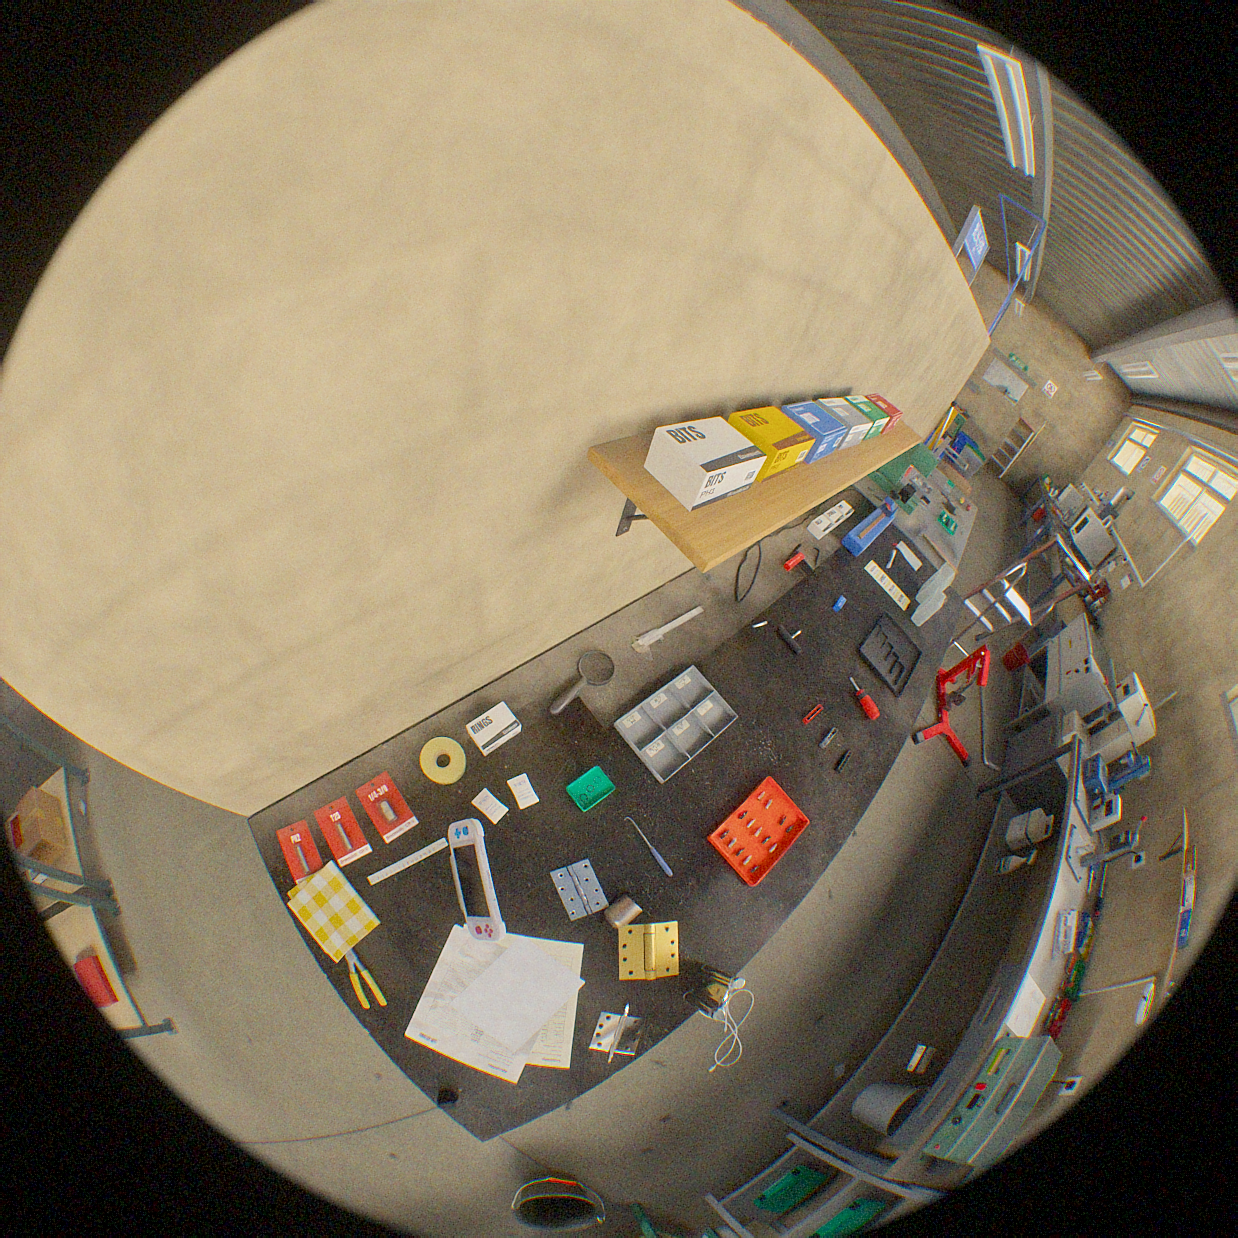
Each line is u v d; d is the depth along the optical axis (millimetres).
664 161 239
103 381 77
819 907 1353
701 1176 442
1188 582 1055
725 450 479
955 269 759
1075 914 610
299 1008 629
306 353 206
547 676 882
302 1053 491
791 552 1322
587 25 86
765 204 333
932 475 2264
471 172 175
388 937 490
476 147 158
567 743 807
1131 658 1566
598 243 290
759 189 309
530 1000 489
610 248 302
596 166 219
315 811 577
